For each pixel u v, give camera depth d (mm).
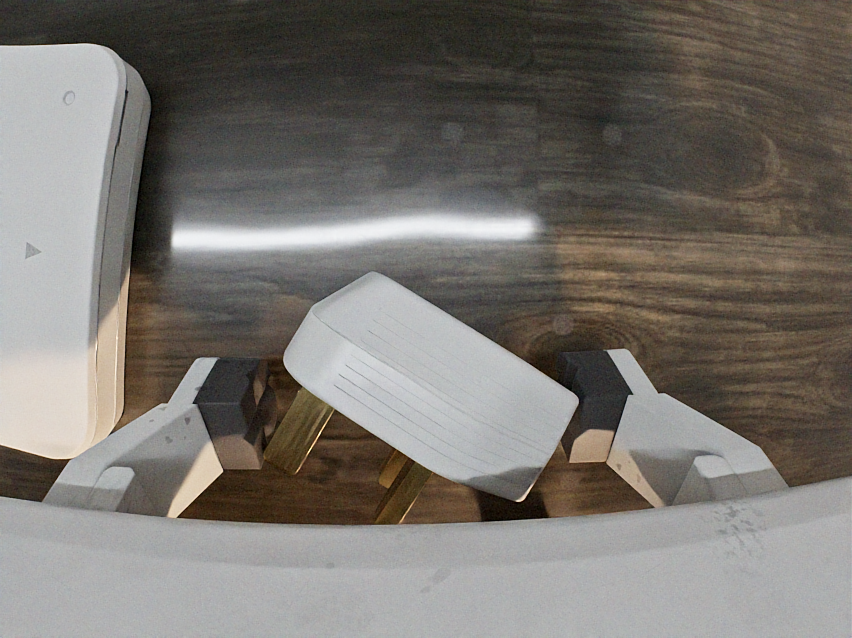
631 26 108
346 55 106
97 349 95
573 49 108
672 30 108
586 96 109
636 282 115
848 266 118
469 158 110
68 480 60
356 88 107
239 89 106
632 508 121
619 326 116
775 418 121
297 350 74
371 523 118
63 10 100
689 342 117
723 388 119
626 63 109
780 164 113
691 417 73
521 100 109
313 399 88
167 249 109
